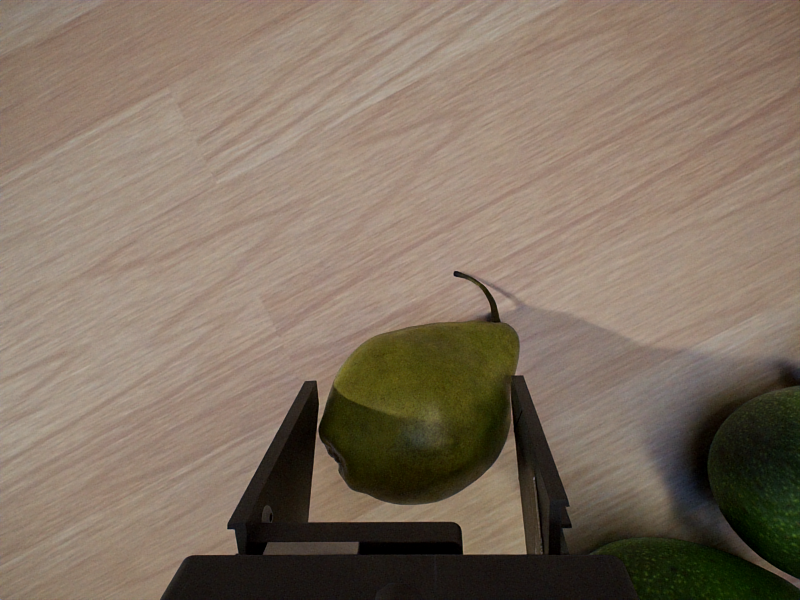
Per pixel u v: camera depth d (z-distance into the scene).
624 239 0.245
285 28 0.264
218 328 0.255
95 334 0.259
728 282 0.240
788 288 0.238
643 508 0.235
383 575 0.116
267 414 0.250
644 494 0.236
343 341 0.250
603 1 0.254
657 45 0.251
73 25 0.272
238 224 0.258
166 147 0.264
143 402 0.255
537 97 0.253
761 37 0.247
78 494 0.254
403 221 0.253
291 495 0.170
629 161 0.247
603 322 0.243
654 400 0.239
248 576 0.117
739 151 0.244
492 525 0.239
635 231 0.245
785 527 0.177
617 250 0.245
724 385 0.237
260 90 0.263
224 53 0.265
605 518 0.236
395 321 0.249
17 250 0.265
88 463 0.254
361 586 0.113
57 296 0.262
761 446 0.187
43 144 0.268
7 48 0.274
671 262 0.243
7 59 0.273
